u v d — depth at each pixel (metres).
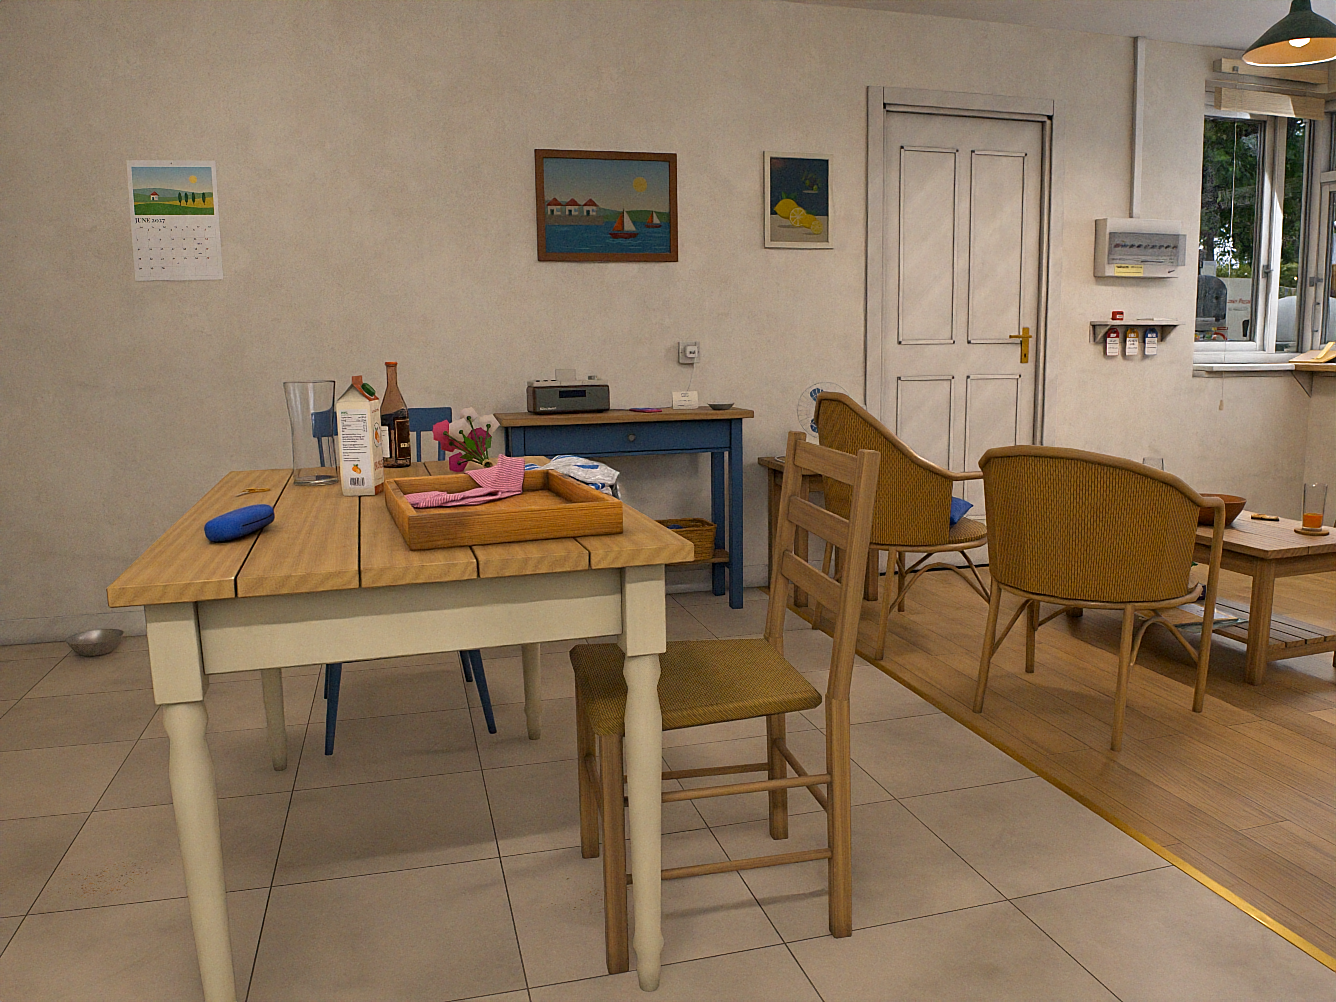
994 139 4.308
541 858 2.030
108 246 3.438
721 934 1.755
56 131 3.336
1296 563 2.929
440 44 3.629
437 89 3.651
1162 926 1.735
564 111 3.785
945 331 4.384
